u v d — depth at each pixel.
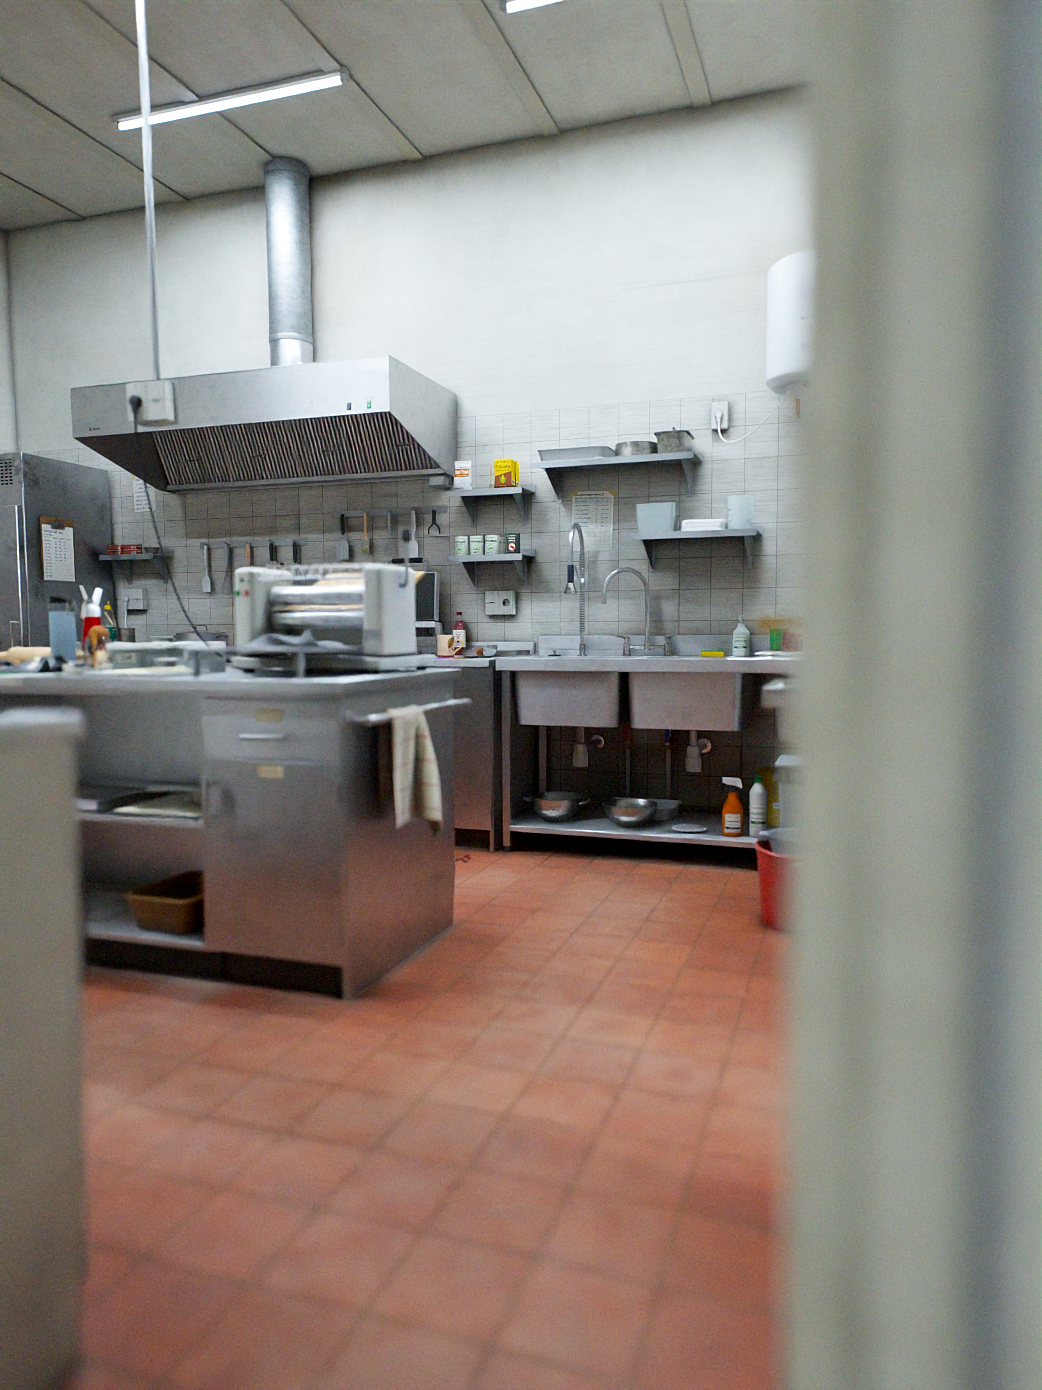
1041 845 0.309
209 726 2.684
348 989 2.614
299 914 2.626
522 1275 1.512
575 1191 1.732
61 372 5.727
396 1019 2.492
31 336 5.782
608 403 4.649
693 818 4.470
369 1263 1.543
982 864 0.419
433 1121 1.978
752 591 4.482
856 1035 0.531
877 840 0.445
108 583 5.627
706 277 4.458
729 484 4.484
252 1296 1.472
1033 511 0.312
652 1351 1.357
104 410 4.723
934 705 0.433
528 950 3.017
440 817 2.755
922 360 0.425
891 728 0.440
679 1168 1.804
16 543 5.029
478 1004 2.587
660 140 4.488
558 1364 1.334
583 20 3.811
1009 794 0.348
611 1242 1.591
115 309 5.569
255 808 2.651
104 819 2.838
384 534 5.096
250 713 2.636
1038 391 0.309
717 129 4.401
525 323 4.761
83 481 5.438
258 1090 2.118
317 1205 1.697
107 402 4.714
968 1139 0.441
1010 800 0.346
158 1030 2.440
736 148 4.379
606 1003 2.589
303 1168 1.812
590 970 2.839
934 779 0.435
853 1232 0.539
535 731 4.886
